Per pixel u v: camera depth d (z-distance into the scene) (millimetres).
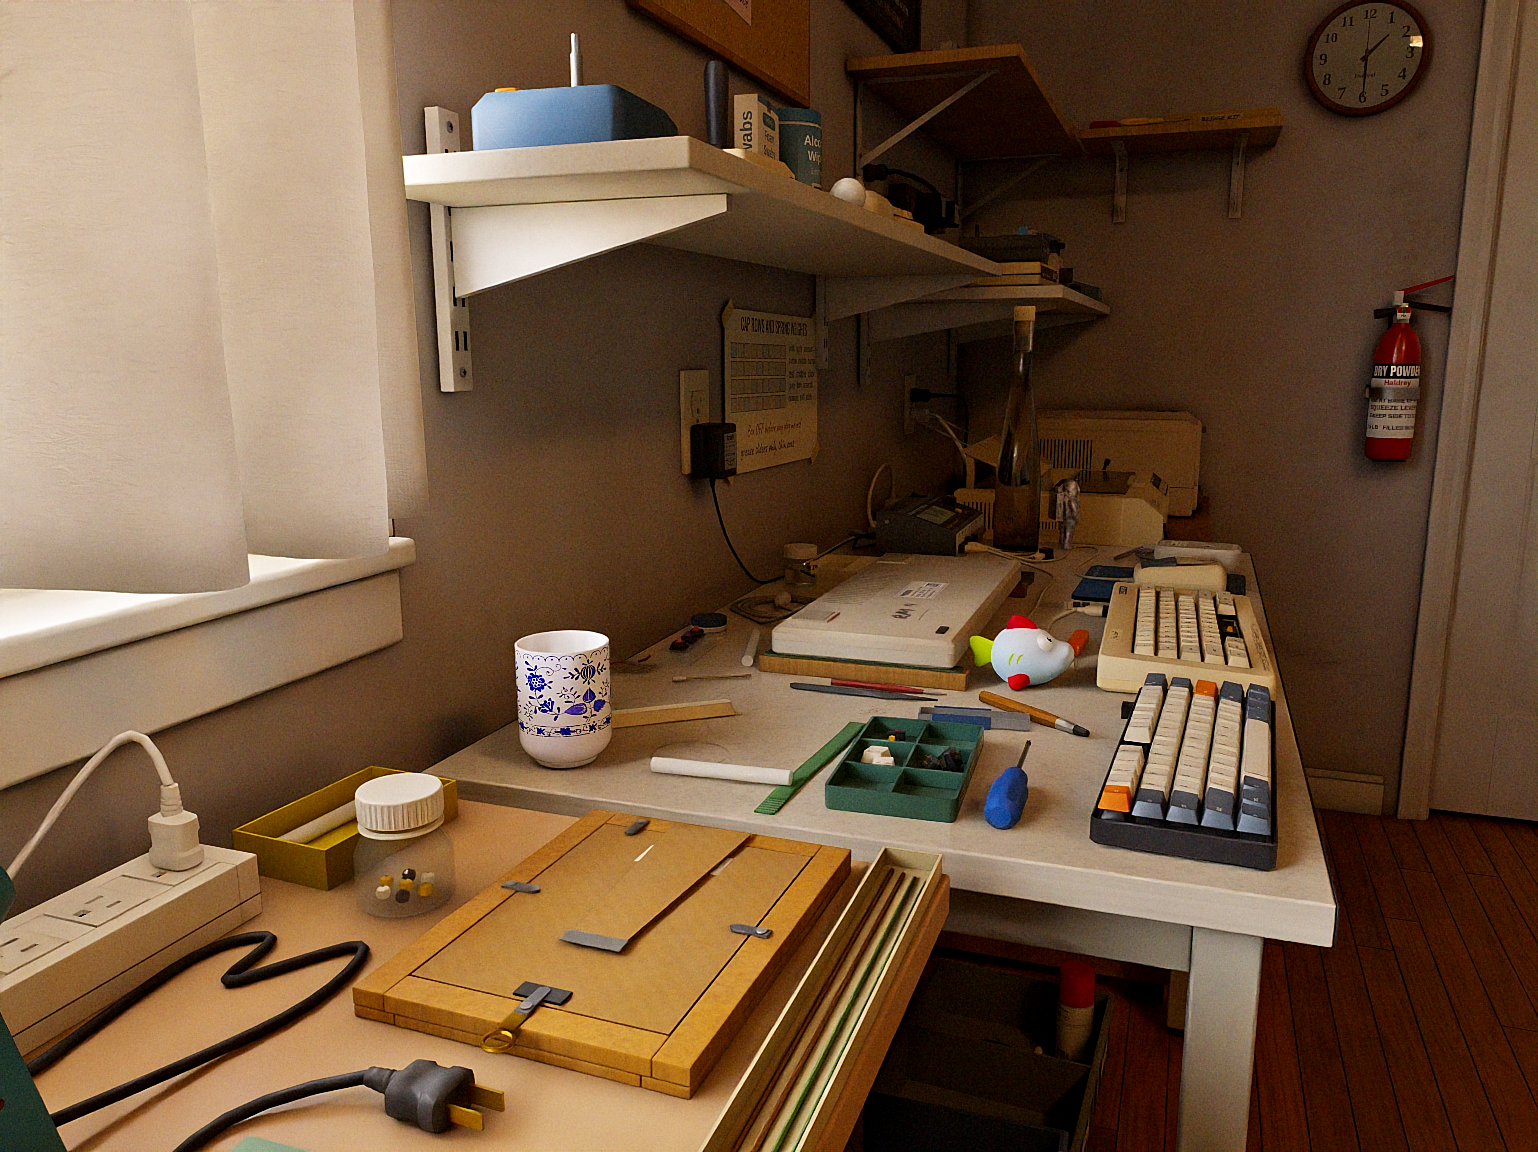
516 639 984
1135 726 799
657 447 1220
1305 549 2532
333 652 755
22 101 478
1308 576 2540
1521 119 2276
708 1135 415
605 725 810
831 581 1458
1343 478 2480
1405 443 2348
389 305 708
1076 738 870
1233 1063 674
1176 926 680
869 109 1887
